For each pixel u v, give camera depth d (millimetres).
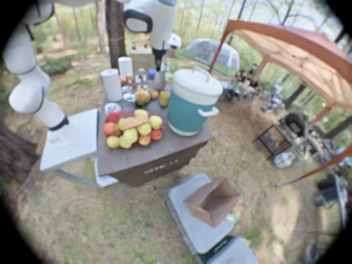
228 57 5501
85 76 2534
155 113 683
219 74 5665
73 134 404
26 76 126
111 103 622
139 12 168
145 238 656
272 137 1806
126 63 807
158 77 795
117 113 435
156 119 475
